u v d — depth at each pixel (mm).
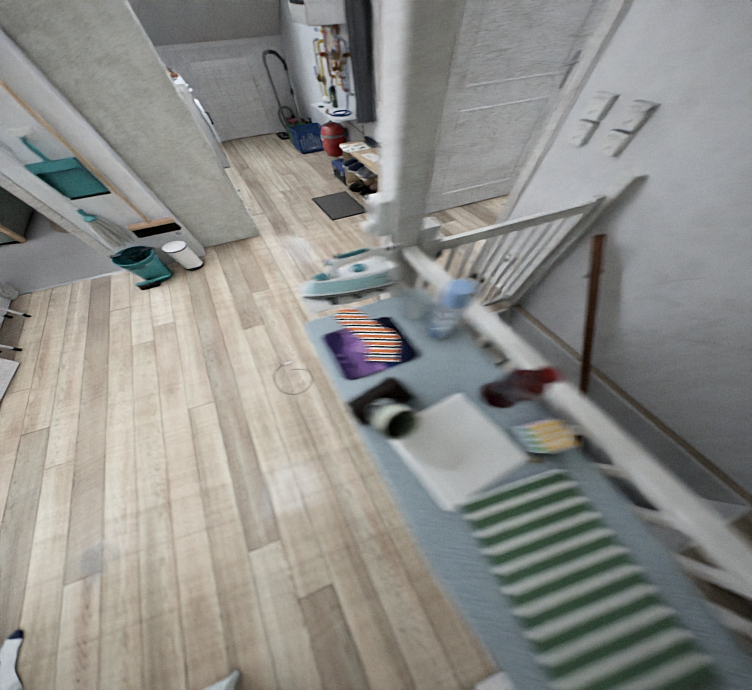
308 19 1848
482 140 2005
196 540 1107
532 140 2177
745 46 661
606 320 1328
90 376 1578
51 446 1347
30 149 1266
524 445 504
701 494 1279
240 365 1594
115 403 1474
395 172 583
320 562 1055
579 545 411
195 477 1246
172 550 1090
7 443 1362
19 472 1280
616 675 335
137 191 1641
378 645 922
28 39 1115
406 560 1052
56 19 1097
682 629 357
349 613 970
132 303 1921
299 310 1838
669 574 394
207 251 2256
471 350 630
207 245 2282
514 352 591
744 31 653
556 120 1079
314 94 3019
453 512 445
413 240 806
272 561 1062
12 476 1271
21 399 1503
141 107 1408
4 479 1263
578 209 1034
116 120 1418
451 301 483
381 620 957
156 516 1160
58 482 1249
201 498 1195
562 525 425
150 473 1261
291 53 3012
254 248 2263
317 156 3334
